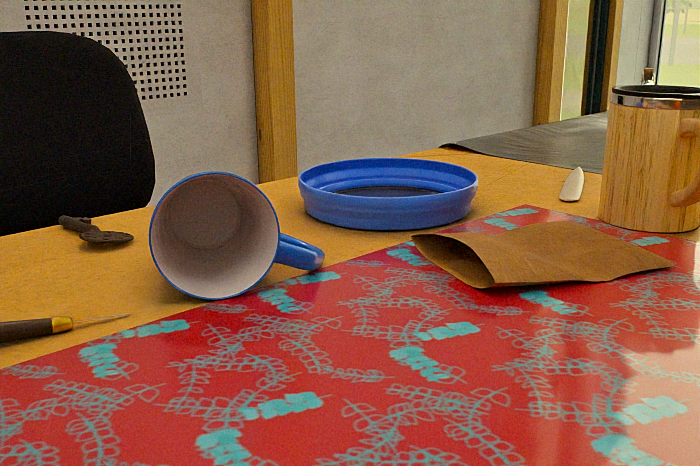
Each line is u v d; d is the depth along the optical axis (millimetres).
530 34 3653
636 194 659
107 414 376
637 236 651
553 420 366
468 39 3342
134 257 614
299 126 2784
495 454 339
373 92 3009
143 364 428
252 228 584
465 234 604
